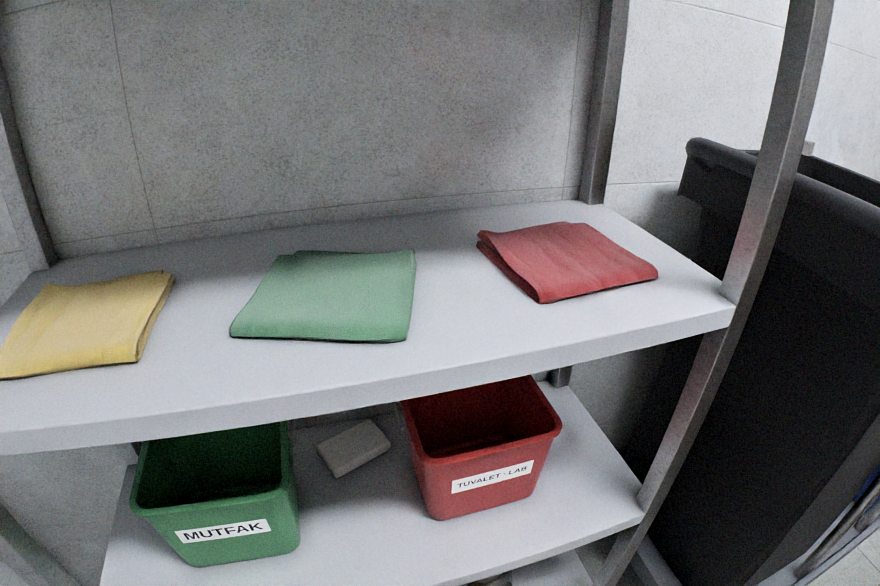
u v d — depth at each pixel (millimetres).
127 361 349
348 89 552
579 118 665
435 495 598
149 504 496
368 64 544
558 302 455
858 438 487
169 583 520
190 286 469
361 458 718
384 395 363
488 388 726
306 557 580
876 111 867
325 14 499
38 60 412
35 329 368
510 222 634
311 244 563
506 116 632
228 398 327
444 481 578
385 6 515
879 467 895
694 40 651
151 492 511
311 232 595
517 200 704
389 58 548
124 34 436
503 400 747
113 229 539
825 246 474
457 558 590
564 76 625
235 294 457
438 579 562
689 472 797
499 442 771
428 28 543
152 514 453
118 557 539
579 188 726
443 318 427
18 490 676
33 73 416
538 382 912
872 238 414
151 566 537
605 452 754
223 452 631
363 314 409
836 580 911
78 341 354
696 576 788
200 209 567
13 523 340
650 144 725
